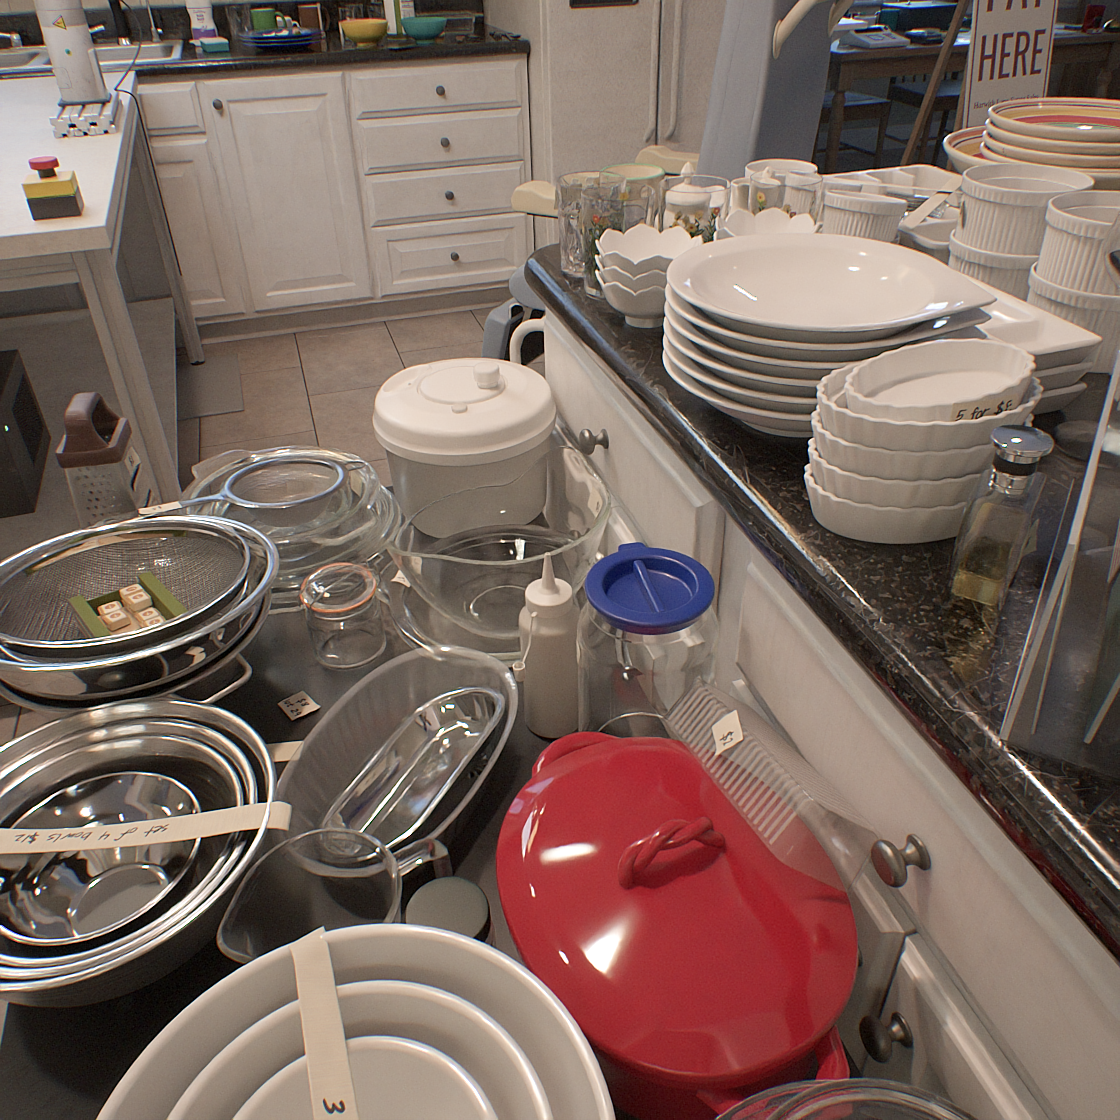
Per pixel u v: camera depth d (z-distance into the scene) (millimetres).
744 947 582
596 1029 557
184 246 3110
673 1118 582
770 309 780
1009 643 554
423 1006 574
